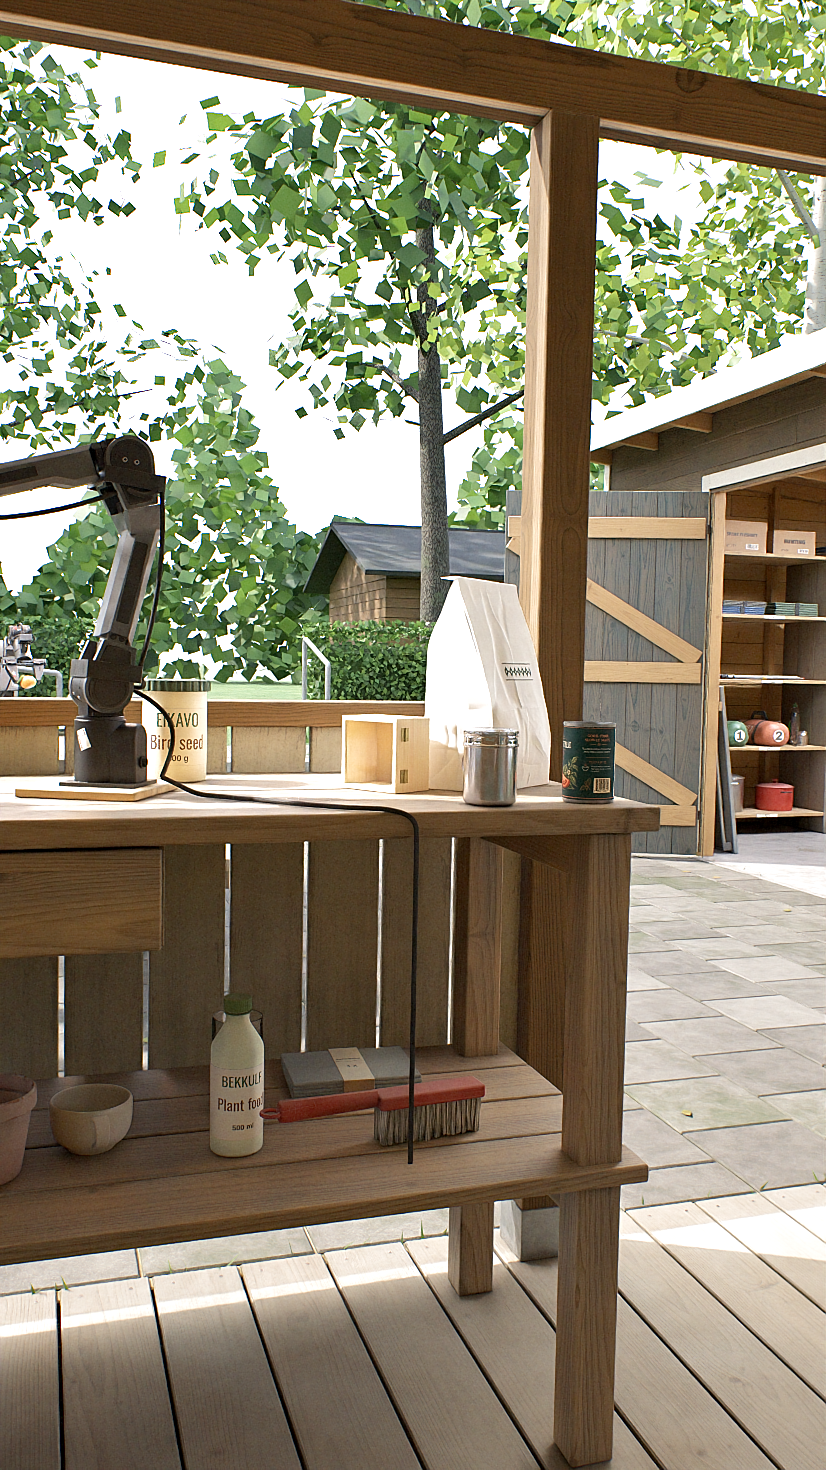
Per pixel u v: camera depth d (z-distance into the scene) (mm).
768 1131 2617
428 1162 1481
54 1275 1947
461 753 1593
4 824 1224
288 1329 1803
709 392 5725
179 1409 1606
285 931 1896
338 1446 1536
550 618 1965
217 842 1294
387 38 1829
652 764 6390
